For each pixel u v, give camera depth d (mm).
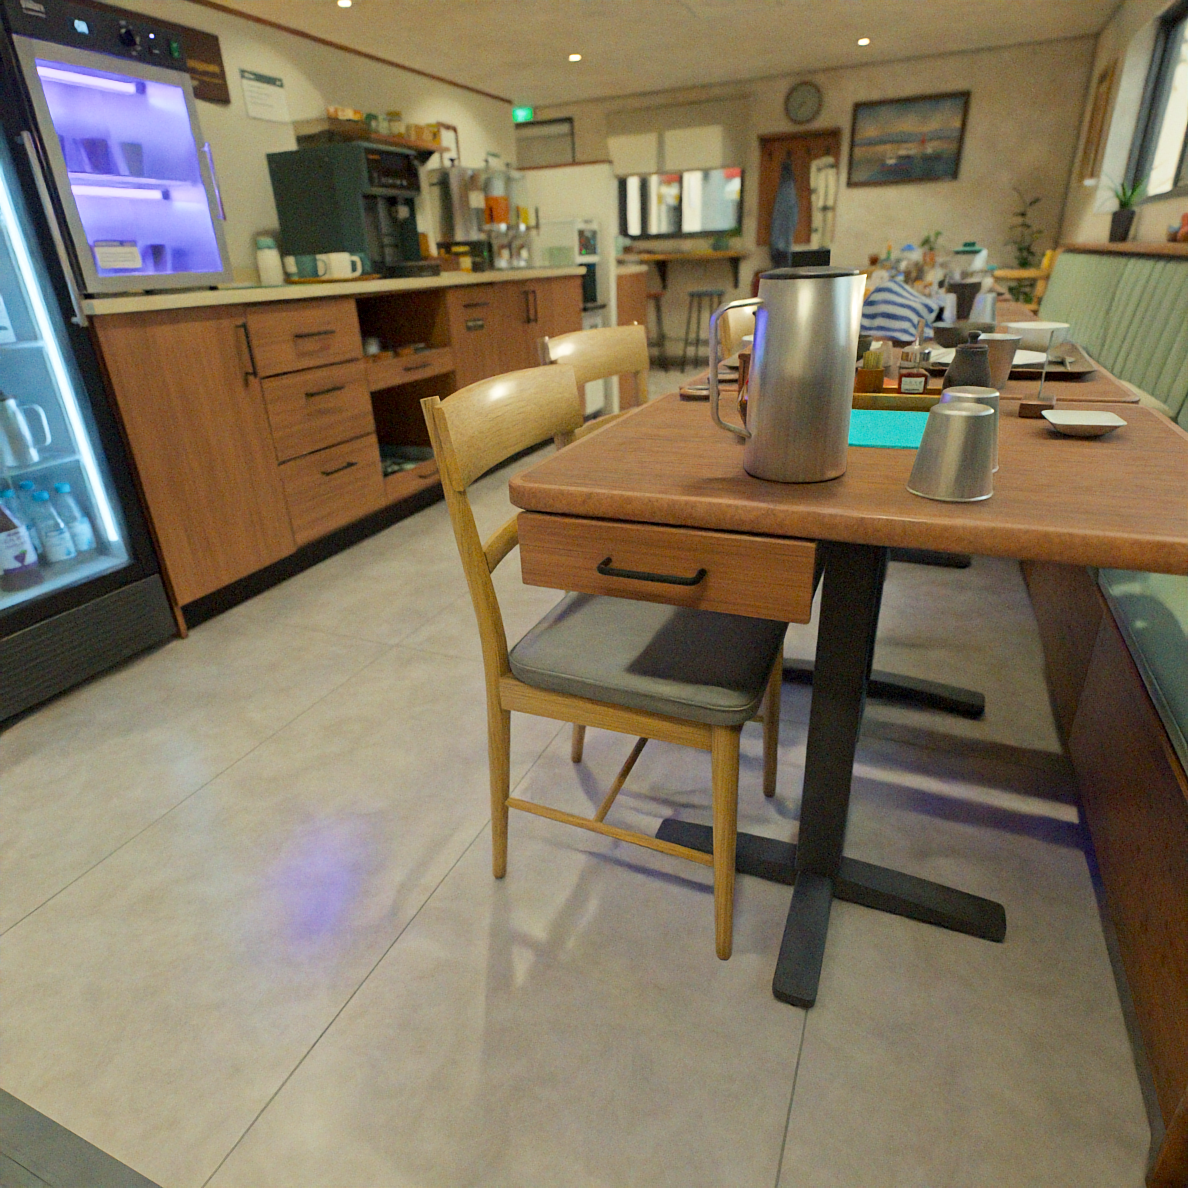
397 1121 896
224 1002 1051
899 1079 918
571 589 799
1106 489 688
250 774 1526
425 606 2243
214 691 1835
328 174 2617
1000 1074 918
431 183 3225
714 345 715
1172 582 1153
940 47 5162
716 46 4896
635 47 4838
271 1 3735
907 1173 824
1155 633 1008
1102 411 902
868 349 1377
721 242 6086
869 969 1059
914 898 1117
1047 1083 906
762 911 1159
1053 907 1144
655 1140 865
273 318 2221
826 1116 882
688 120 6076
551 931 1140
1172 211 2826
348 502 2624
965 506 659
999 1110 880
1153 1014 849
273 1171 851
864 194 5853
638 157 6336
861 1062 939
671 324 6844
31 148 1556
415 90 3540
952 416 657
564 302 3960
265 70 2768
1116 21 4452
